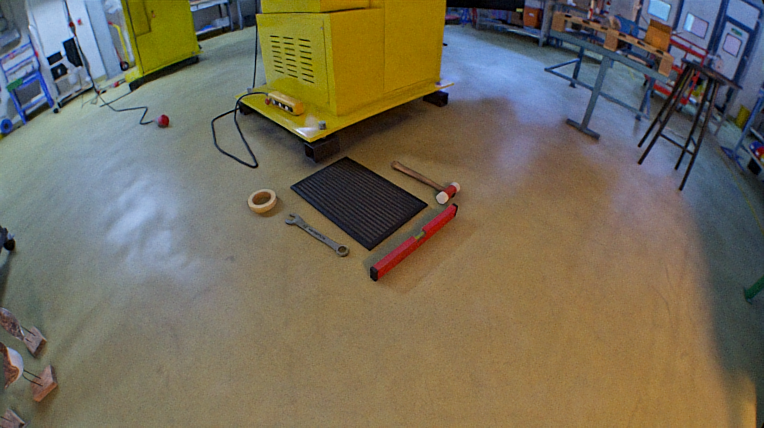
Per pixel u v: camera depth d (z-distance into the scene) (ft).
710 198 3.608
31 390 1.498
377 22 3.838
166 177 4.161
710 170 4.471
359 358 2.239
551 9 11.177
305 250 3.076
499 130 4.981
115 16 11.332
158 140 5.181
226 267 2.906
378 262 2.751
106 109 7.643
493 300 2.574
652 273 2.561
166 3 8.140
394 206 3.491
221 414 1.826
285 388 2.038
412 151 4.411
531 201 3.569
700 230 2.989
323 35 3.576
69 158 5.186
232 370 2.116
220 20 16.752
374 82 4.496
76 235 3.217
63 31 9.189
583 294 2.508
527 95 6.502
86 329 2.185
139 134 5.547
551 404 1.785
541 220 3.311
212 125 5.334
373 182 3.824
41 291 2.429
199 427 1.718
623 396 1.664
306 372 2.145
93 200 3.829
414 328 2.423
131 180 4.176
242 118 5.527
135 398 1.787
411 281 2.778
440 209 3.487
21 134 8.369
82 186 4.178
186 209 3.581
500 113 5.543
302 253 3.047
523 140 4.747
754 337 1.479
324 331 2.419
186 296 2.623
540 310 2.444
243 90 6.825
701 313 2.006
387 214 3.396
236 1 15.548
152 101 7.253
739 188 3.933
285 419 1.850
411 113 5.398
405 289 2.716
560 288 2.595
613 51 3.799
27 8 6.648
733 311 1.859
